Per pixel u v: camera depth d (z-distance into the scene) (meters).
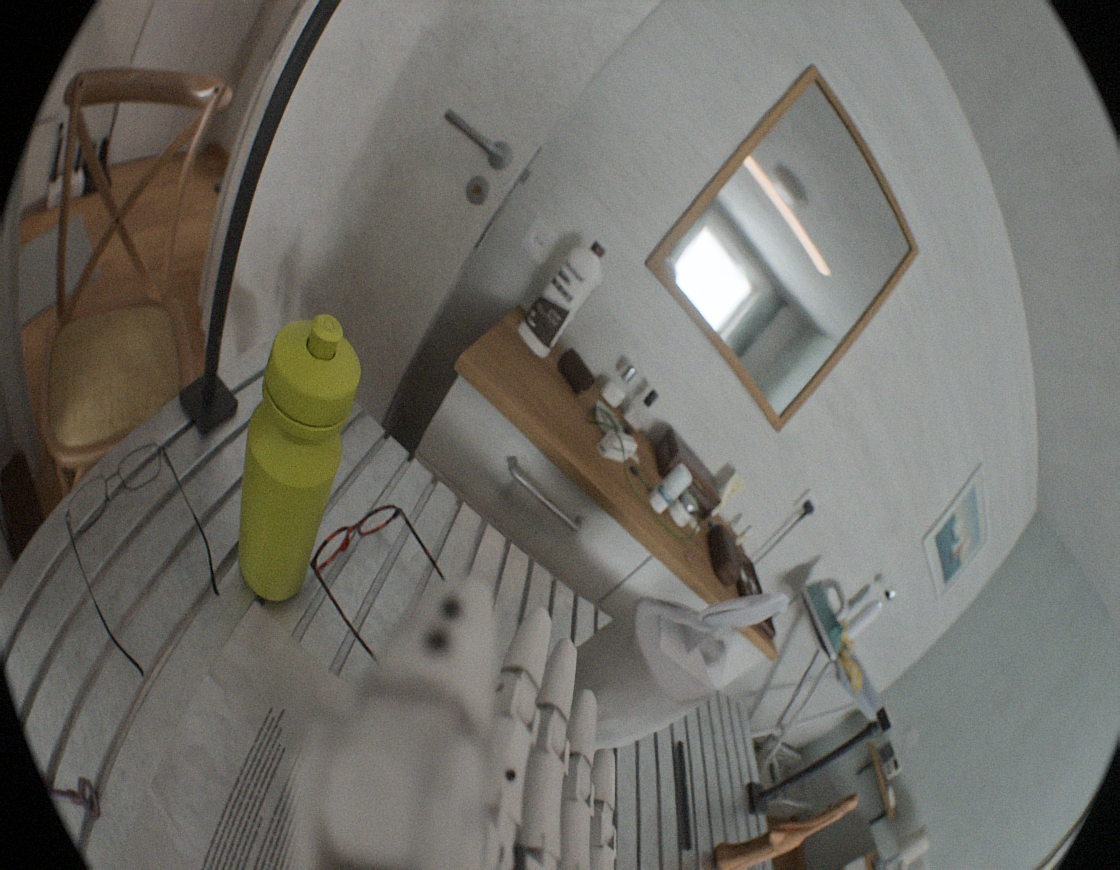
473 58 0.572
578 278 0.782
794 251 0.853
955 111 0.522
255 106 0.627
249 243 0.758
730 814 0.470
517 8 0.521
